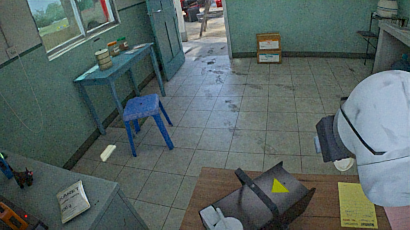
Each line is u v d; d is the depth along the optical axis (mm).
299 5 2804
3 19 1183
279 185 493
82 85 1959
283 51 3283
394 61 1959
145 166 1832
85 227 450
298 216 506
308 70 2838
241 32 3294
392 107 136
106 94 2424
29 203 522
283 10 2916
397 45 1852
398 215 432
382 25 1790
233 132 2028
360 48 2860
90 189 553
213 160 1777
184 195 1528
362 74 2540
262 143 1844
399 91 135
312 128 1881
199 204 609
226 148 1869
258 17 3083
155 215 1414
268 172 532
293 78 2708
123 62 2024
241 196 488
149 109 1787
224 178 675
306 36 3036
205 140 1999
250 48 3409
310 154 1637
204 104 2516
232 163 1716
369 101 151
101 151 2089
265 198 395
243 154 1777
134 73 2944
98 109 2305
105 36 2335
